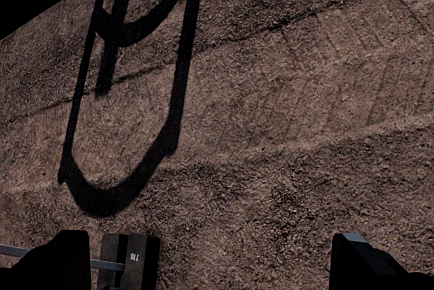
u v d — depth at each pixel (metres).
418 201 1.113
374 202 1.189
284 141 1.427
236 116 1.580
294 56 1.485
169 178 1.712
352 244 0.127
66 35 2.566
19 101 2.754
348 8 1.395
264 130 1.487
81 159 2.126
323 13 1.453
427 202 1.097
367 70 1.301
